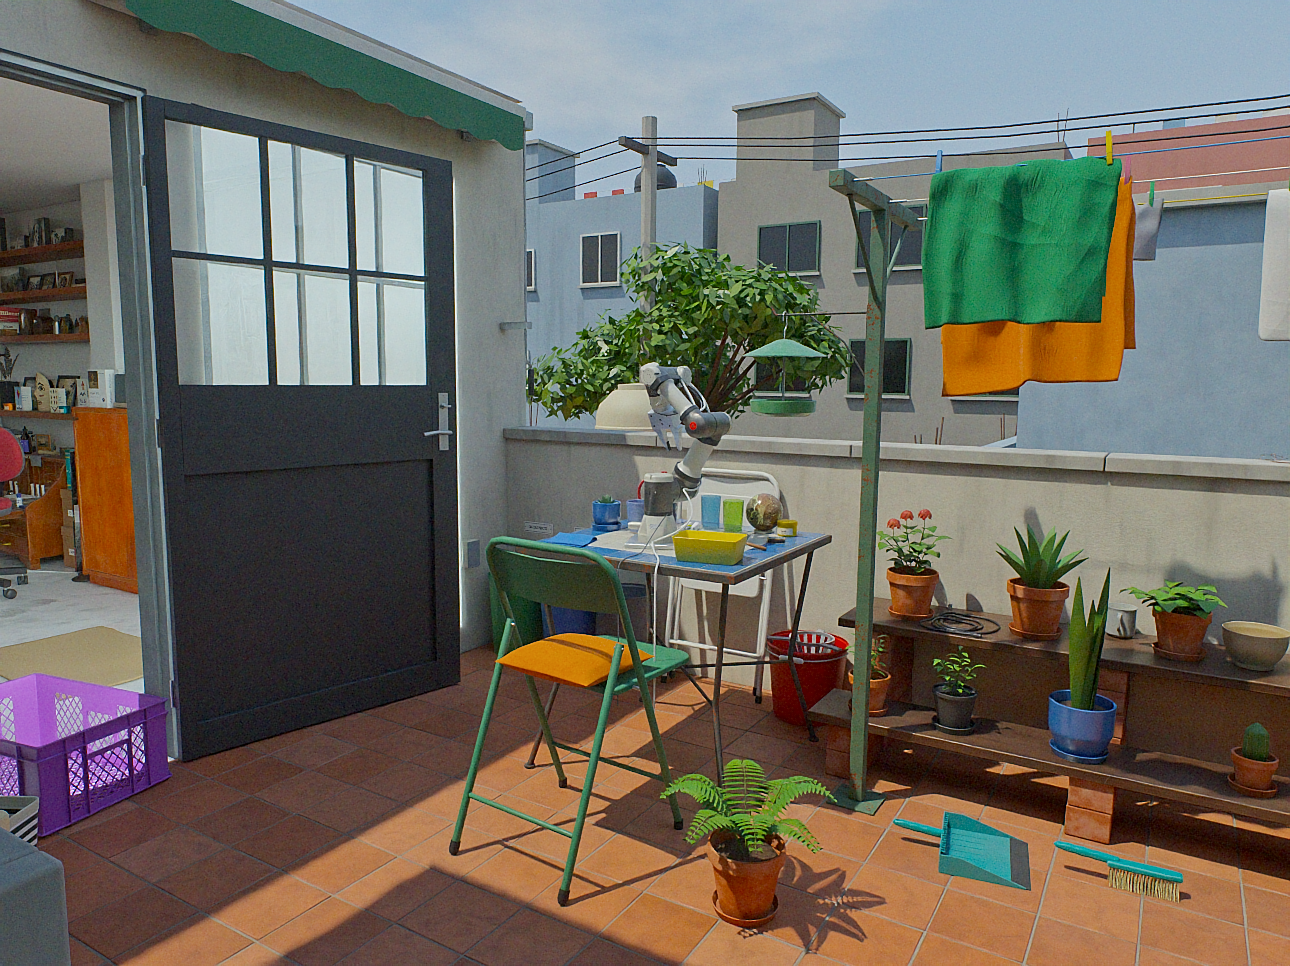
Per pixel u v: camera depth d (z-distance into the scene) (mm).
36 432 6437
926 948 1926
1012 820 2493
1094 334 2146
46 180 5245
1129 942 1954
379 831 2402
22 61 2336
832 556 3330
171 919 2004
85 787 2449
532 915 2032
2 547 5702
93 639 4090
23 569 5128
